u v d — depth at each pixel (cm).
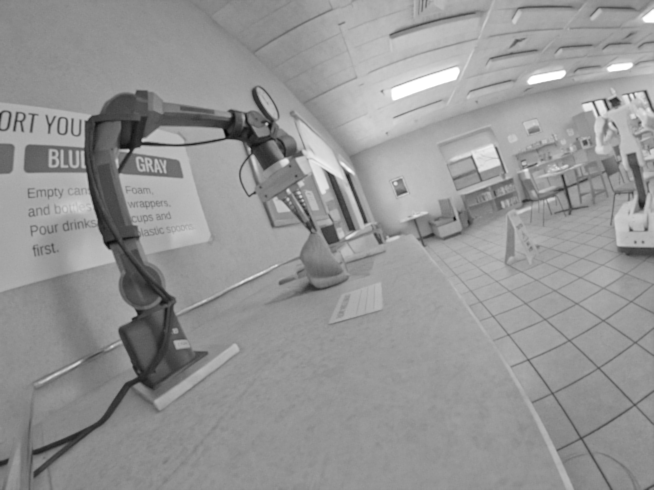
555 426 48.0
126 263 21.8
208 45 99.0
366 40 192.8
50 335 20.6
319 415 12.9
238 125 41.5
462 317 17.8
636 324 50.4
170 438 12.5
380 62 240.1
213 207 76.6
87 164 16.6
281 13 130.9
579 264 138.1
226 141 95.7
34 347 16.8
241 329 40.3
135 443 11.4
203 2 92.6
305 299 46.9
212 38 105.1
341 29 166.9
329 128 403.7
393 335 20.2
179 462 9.7
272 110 159.5
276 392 17.1
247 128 43.8
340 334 24.8
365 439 9.8
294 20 143.0
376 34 185.3
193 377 21.9
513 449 5.4
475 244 357.2
